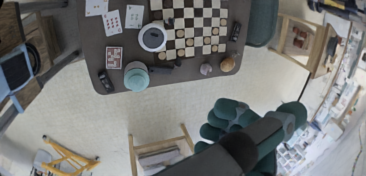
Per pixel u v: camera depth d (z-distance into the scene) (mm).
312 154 3211
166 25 468
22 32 225
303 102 3289
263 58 1810
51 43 568
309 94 3042
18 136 828
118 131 1551
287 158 4202
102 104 1275
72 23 647
